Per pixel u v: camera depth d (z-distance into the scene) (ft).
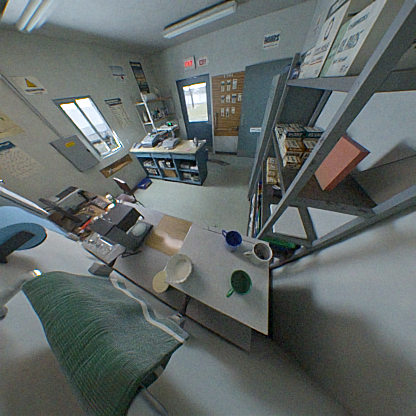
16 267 0.983
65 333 0.418
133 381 0.334
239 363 1.237
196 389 0.713
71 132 5.366
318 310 1.907
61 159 5.246
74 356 0.372
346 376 1.277
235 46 6.482
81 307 0.509
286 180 1.908
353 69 0.884
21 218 1.097
